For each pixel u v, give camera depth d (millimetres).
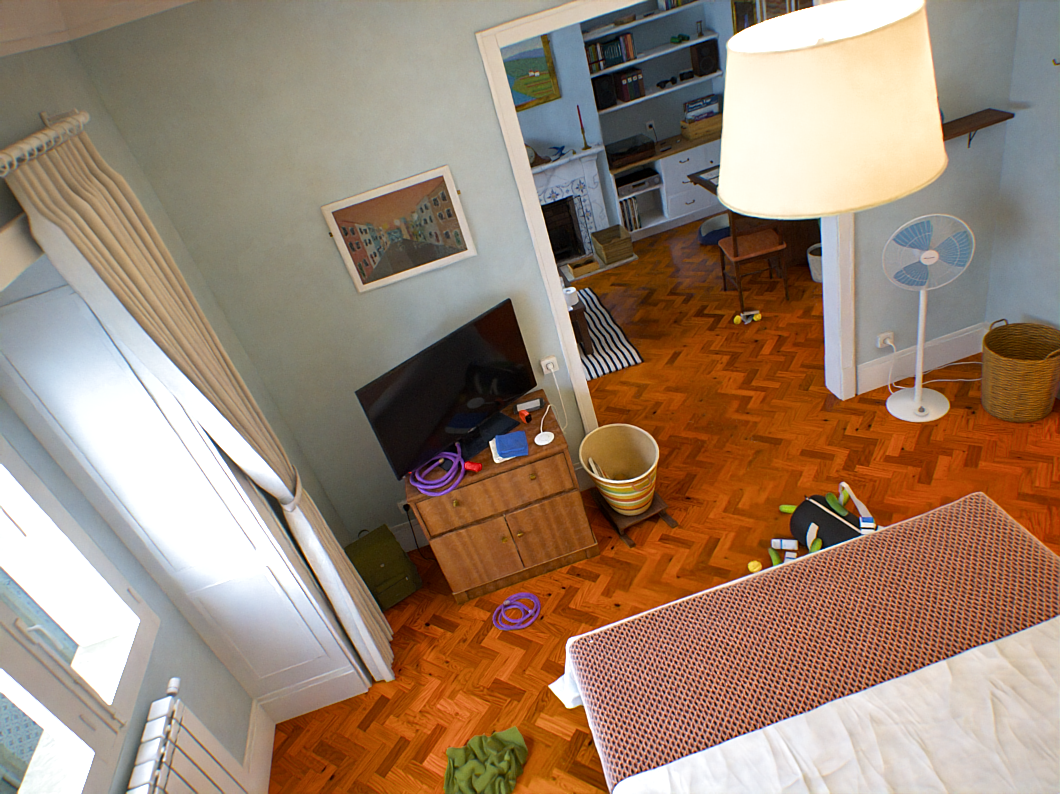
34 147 1953
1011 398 3792
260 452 2843
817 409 4385
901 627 2469
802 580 2731
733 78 1477
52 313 2326
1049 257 3692
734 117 1504
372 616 3604
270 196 3123
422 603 3932
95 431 2566
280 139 3015
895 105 1355
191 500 2795
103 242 2168
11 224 1895
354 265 3345
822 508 3419
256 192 3103
